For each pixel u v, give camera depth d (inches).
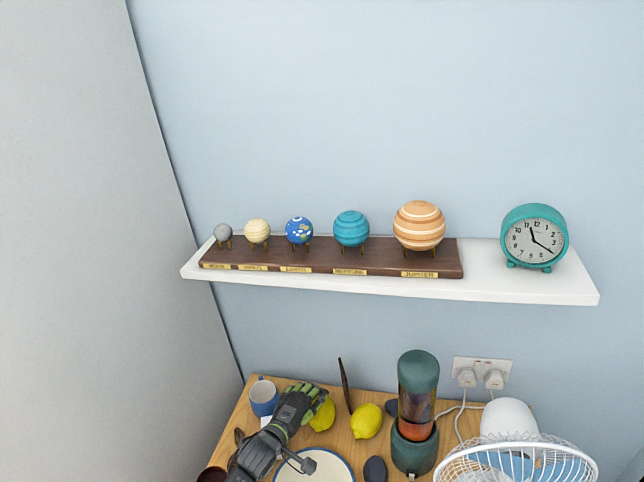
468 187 27.04
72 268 22.48
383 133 26.76
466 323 33.15
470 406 36.23
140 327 28.47
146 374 28.94
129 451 26.49
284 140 29.07
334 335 38.34
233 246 30.72
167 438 31.09
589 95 21.89
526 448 21.50
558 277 23.30
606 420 34.85
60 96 21.32
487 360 34.24
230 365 42.60
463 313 32.69
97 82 24.07
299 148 29.07
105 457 24.11
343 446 34.60
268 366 43.99
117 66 25.74
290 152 29.44
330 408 36.16
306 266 27.02
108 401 24.89
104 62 24.54
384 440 34.62
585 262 27.30
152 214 29.92
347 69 25.25
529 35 21.31
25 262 19.32
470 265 25.77
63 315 21.71
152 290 29.92
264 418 34.46
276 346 41.71
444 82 24.03
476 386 36.81
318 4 23.68
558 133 23.54
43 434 19.53
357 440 34.99
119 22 25.59
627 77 20.70
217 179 32.58
